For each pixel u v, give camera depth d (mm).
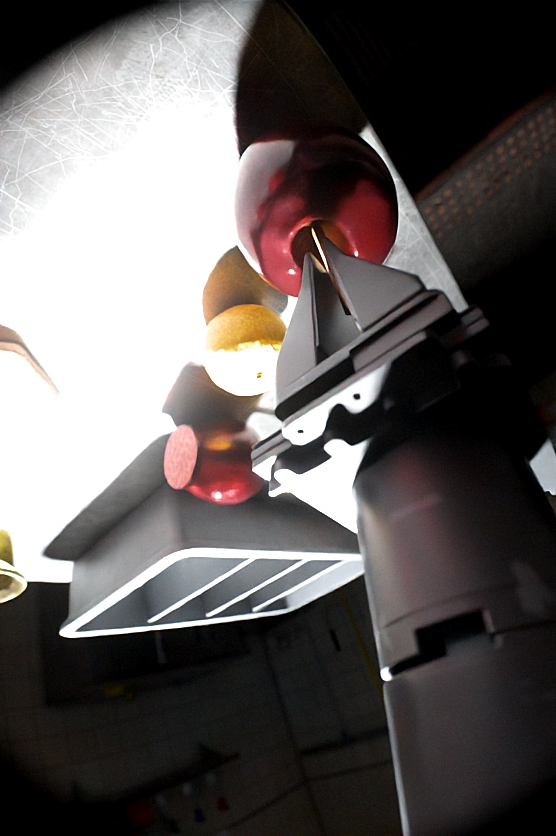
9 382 262
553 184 1364
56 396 294
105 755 1818
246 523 511
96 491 431
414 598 85
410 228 291
